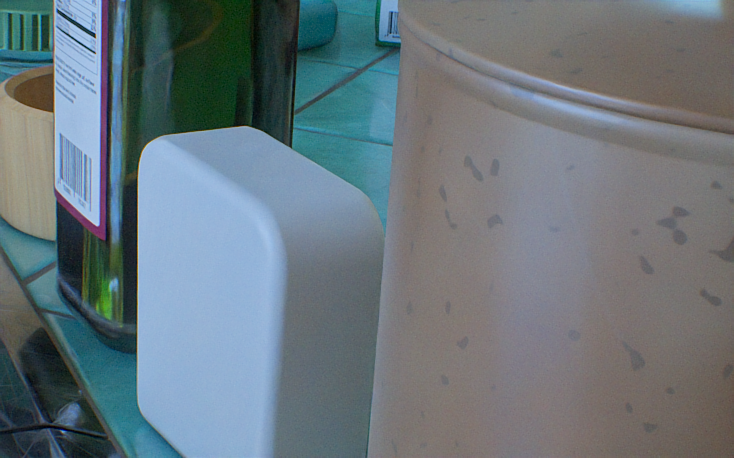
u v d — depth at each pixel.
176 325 0.402
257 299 0.361
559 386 0.238
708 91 0.219
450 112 0.245
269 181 0.373
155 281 0.409
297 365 0.366
